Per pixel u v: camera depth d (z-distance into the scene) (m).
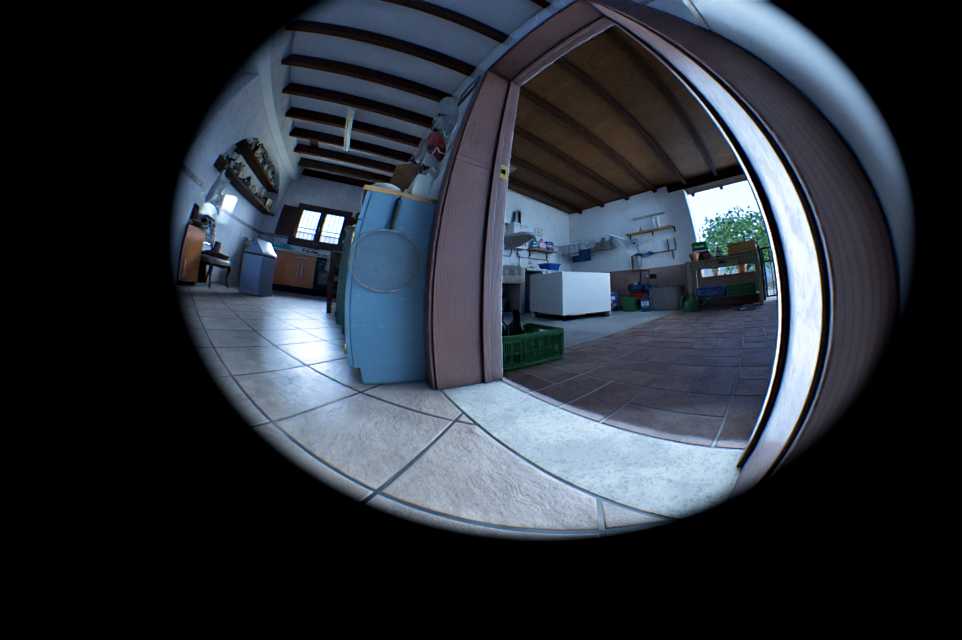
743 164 0.274
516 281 3.286
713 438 0.220
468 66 1.701
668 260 3.521
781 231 0.203
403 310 0.662
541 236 4.705
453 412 0.429
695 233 3.297
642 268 3.848
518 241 1.607
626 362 0.891
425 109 2.386
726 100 0.183
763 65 0.104
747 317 1.447
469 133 0.904
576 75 1.707
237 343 0.303
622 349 1.131
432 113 2.490
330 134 2.402
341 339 0.896
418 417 0.367
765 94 0.115
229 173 0.981
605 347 1.209
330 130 2.318
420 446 0.244
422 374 0.624
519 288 3.347
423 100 2.207
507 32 1.321
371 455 0.163
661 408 0.421
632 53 1.331
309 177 3.241
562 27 0.744
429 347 0.609
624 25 0.455
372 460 0.148
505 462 0.234
